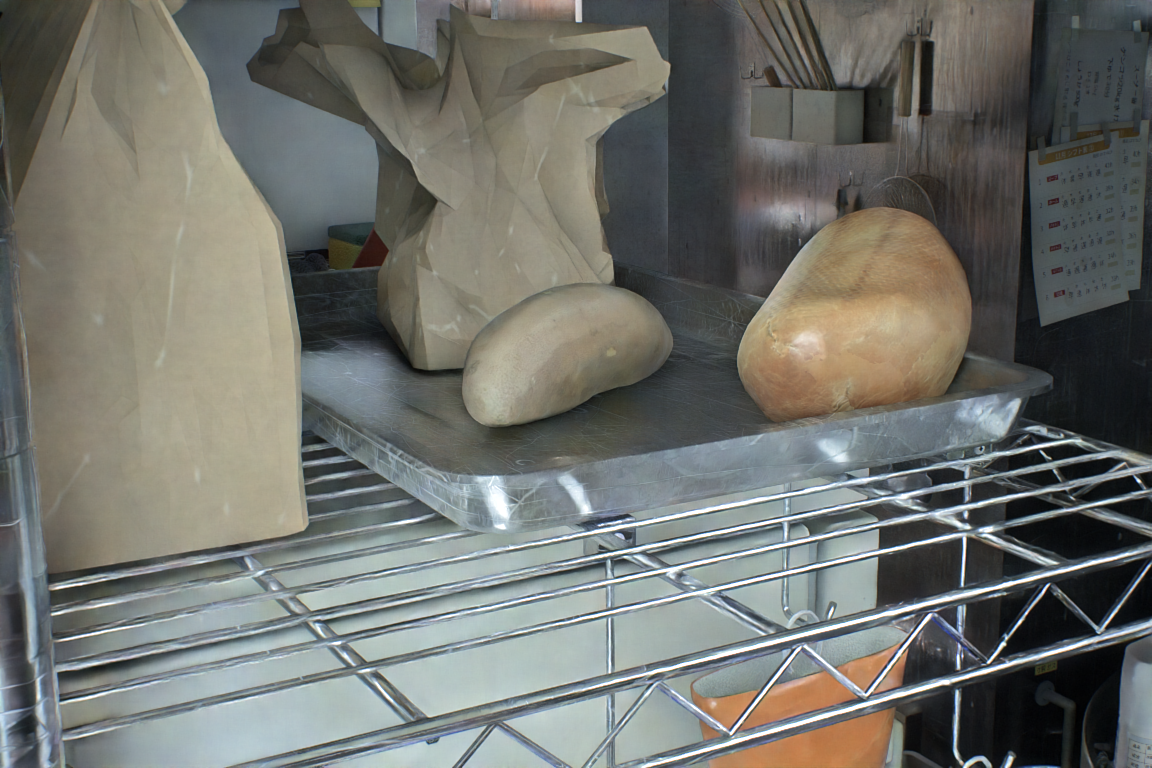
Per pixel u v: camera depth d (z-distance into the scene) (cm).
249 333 56.7
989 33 291.1
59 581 54.3
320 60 91.7
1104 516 70.4
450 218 85.1
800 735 77.1
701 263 383.6
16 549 37.0
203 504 56.9
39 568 37.8
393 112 83.4
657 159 391.9
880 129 320.7
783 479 63.6
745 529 59.5
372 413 75.6
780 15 317.9
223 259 56.1
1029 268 293.3
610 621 62.6
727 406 76.2
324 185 119.5
